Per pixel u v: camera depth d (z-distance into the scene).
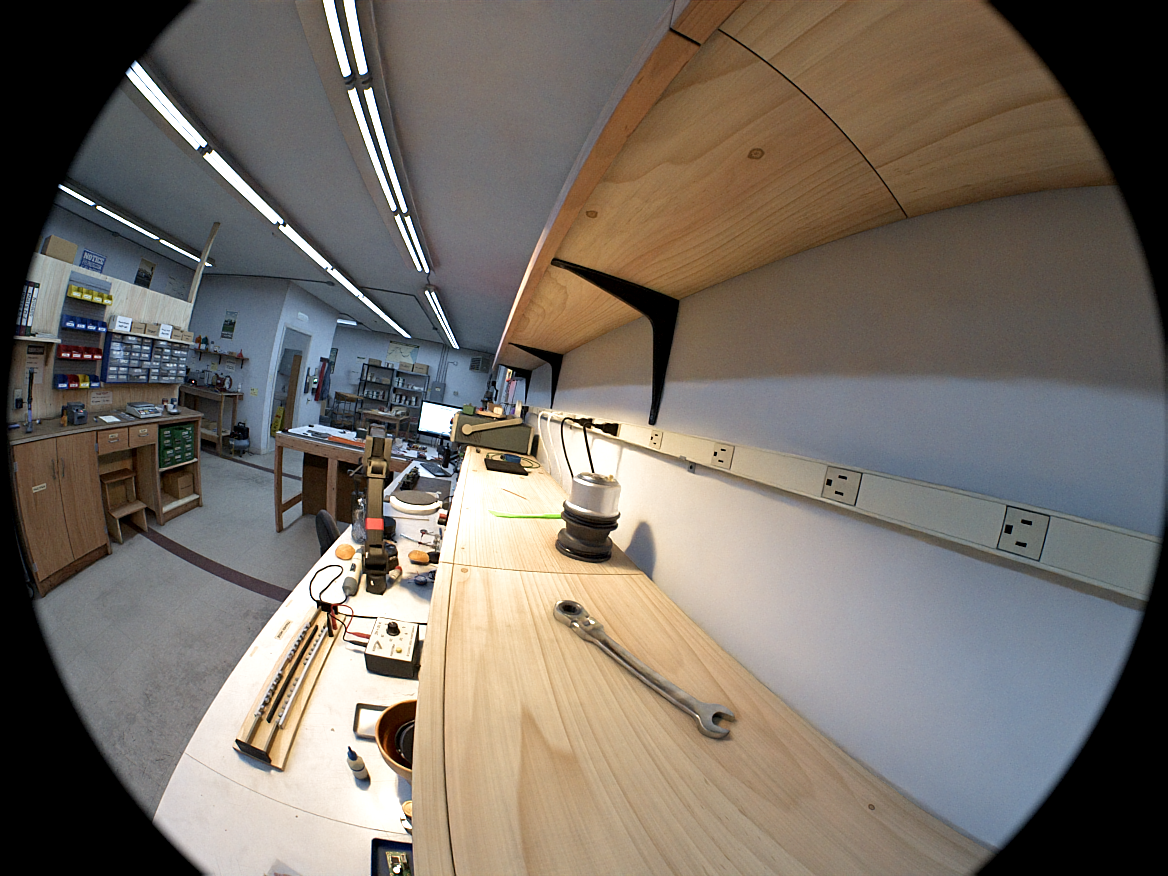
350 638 0.533
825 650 0.190
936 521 0.127
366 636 0.535
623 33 0.526
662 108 0.157
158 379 1.071
